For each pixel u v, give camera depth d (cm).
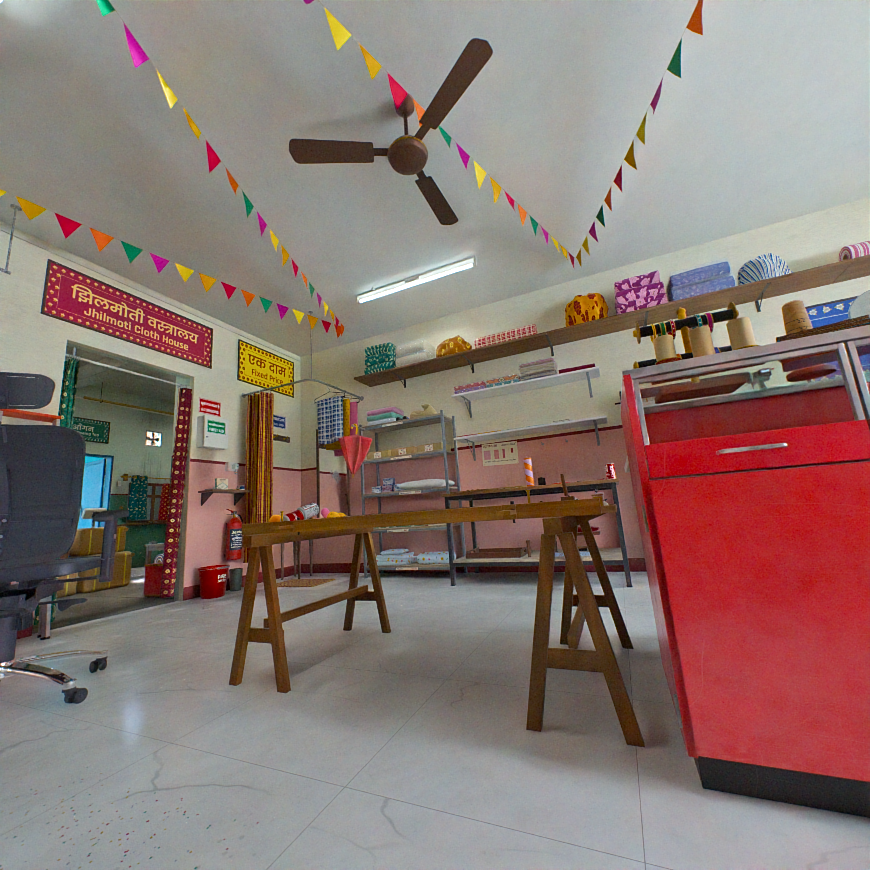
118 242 300.3
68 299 301.2
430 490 386.2
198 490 374.3
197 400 386.6
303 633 218.5
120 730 124.3
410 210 289.0
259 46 183.6
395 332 473.1
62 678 146.3
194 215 279.6
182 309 384.6
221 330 423.5
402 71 198.1
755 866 64.6
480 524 395.3
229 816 84.0
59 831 83.2
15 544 151.9
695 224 325.3
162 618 281.7
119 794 93.7
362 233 308.9
